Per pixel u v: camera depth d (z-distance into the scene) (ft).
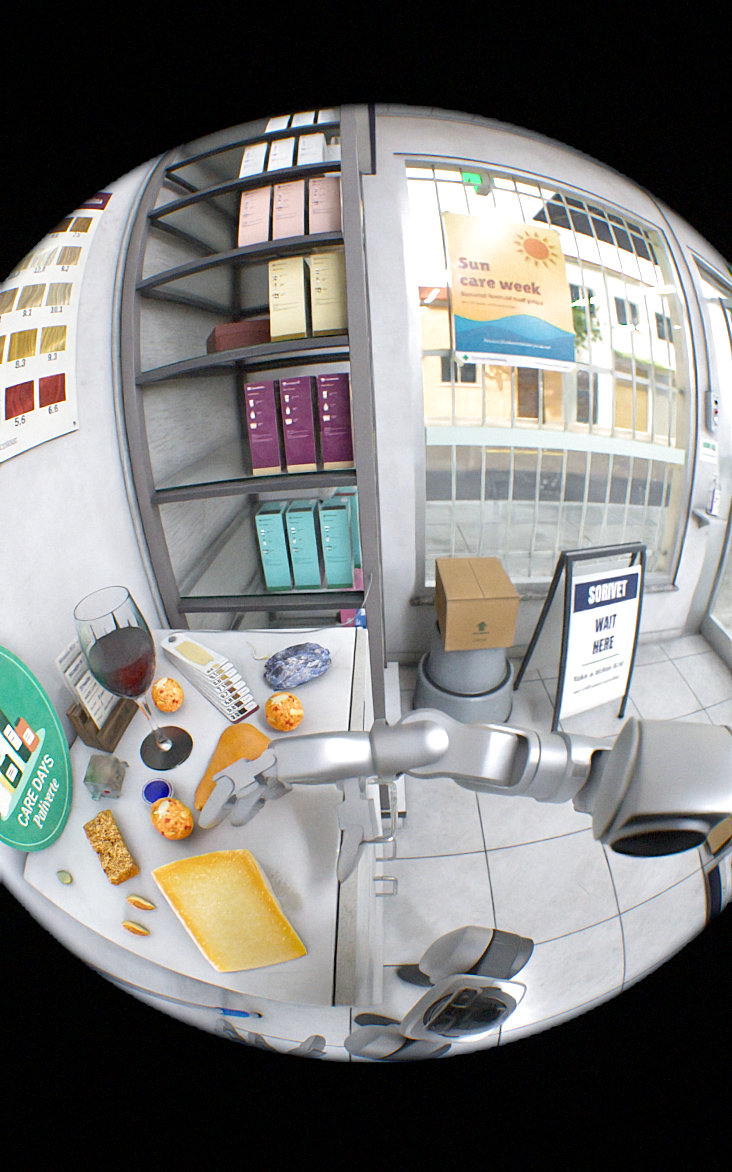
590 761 0.973
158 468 2.555
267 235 1.627
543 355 4.361
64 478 1.580
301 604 2.596
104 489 1.971
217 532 3.715
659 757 0.440
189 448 3.042
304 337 1.972
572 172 2.400
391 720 4.814
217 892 0.861
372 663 2.805
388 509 5.267
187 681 1.923
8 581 1.184
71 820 1.063
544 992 1.643
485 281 3.929
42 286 0.845
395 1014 1.741
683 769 0.396
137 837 1.092
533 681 5.814
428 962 1.186
